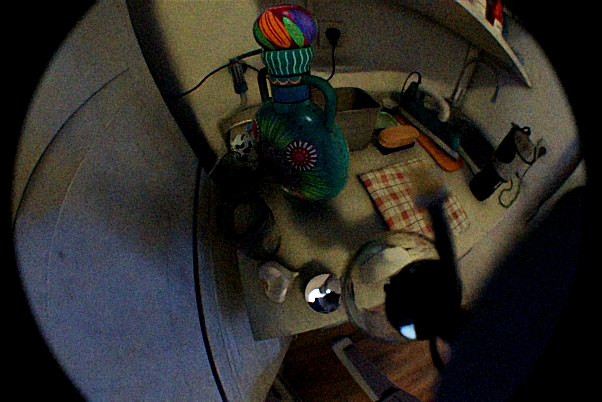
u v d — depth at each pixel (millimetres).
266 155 259
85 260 57
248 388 200
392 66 436
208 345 183
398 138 380
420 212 322
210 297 247
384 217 319
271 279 238
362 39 347
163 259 165
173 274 177
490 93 374
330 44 351
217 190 438
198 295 223
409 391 583
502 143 206
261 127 226
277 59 132
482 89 411
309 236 319
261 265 249
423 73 457
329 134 193
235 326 286
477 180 316
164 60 257
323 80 146
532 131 209
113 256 91
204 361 150
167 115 224
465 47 297
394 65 432
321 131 190
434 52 363
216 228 371
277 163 249
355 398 638
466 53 323
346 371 766
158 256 158
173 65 282
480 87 416
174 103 376
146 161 165
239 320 315
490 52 181
